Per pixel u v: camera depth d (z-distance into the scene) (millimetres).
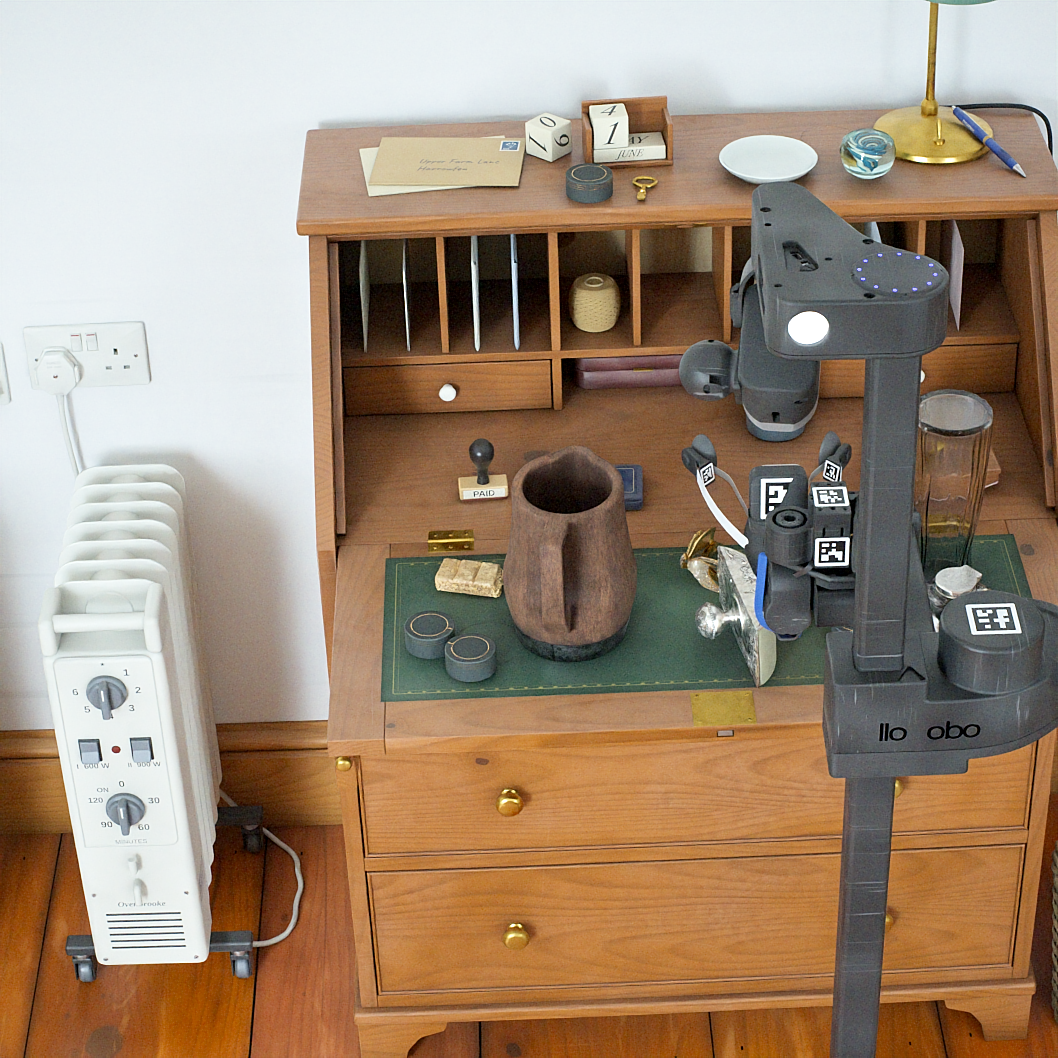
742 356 2047
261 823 3474
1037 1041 3198
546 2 2926
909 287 1888
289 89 2975
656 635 2637
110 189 3039
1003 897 3077
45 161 3014
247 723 3491
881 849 2194
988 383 2989
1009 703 2094
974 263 3092
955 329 2966
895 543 2017
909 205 2799
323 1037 3237
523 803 2944
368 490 2865
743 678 2576
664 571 2726
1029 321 2897
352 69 2964
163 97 2975
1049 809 3557
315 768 3513
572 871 3028
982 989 3143
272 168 3032
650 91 2993
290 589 3372
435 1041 3228
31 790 3520
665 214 2797
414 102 2991
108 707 2947
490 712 2543
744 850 3016
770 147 2888
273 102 2984
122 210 3055
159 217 3062
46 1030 3252
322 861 3509
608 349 2947
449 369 2956
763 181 2811
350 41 2944
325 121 3000
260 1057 3210
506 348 2953
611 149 2860
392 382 2963
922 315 1888
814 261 1929
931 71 2894
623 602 2578
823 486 2365
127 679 2958
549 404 2987
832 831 3007
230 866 3503
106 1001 3294
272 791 3533
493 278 3085
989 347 2962
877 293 1885
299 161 3028
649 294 3047
